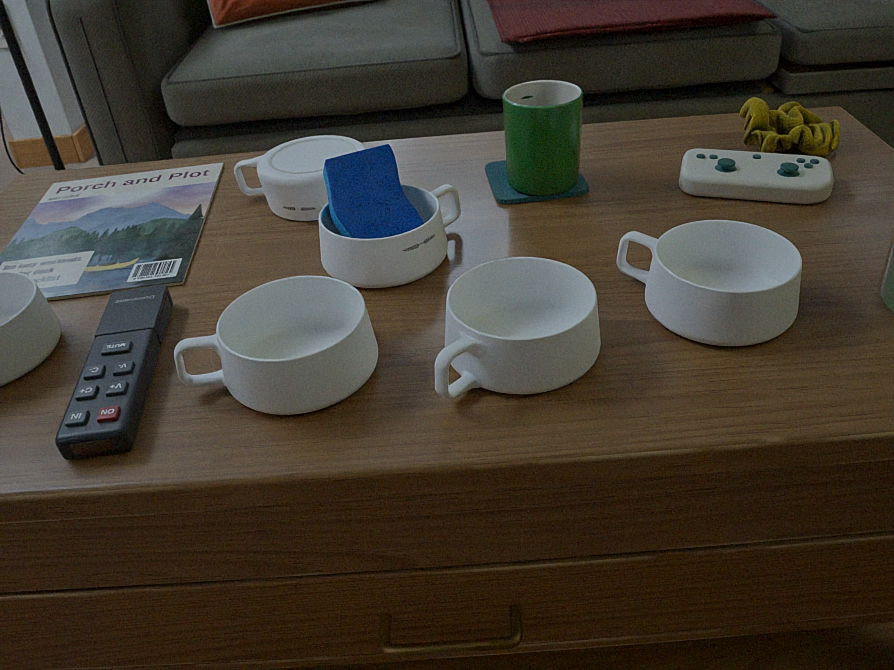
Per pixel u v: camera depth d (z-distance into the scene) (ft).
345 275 2.209
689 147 2.856
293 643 2.200
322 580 2.029
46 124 6.181
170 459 1.713
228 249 2.483
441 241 2.261
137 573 2.003
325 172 2.298
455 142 3.056
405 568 2.017
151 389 1.923
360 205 2.254
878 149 2.734
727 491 1.875
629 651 2.626
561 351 1.736
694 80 4.561
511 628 2.065
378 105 4.604
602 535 1.959
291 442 1.729
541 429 1.703
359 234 2.225
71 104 7.165
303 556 1.976
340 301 2.004
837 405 1.689
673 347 1.901
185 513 1.868
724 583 2.088
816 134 2.712
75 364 2.034
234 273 2.356
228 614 2.108
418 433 1.722
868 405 1.681
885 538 1.997
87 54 4.398
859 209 2.390
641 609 2.147
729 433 1.647
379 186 2.288
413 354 1.958
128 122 4.653
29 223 2.735
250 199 2.775
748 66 4.510
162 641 2.181
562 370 1.762
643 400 1.753
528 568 2.020
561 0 4.809
